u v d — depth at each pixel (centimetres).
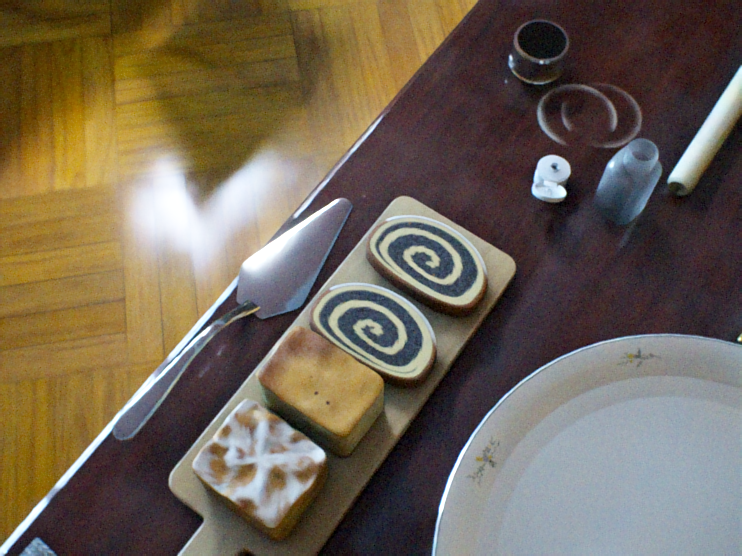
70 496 60.6
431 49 194.7
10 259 170.5
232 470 55.8
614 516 51.1
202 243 172.3
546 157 71.3
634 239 70.0
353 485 59.6
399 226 66.9
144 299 166.7
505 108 75.7
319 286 67.9
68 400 157.6
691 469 52.3
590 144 74.1
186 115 186.2
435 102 76.0
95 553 58.9
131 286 168.0
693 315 67.0
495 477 51.7
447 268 65.3
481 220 70.7
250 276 68.2
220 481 55.7
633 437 53.2
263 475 55.3
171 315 165.3
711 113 74.1
